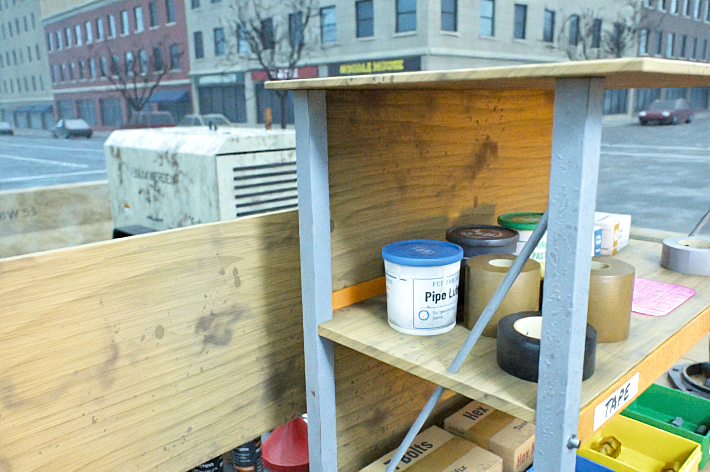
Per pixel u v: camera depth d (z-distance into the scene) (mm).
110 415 922
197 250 985
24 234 6469
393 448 1160
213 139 4084
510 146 1288
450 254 859
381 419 1119
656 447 1197
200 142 4176
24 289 806
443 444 1089
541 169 1400
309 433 980
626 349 802
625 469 1077
